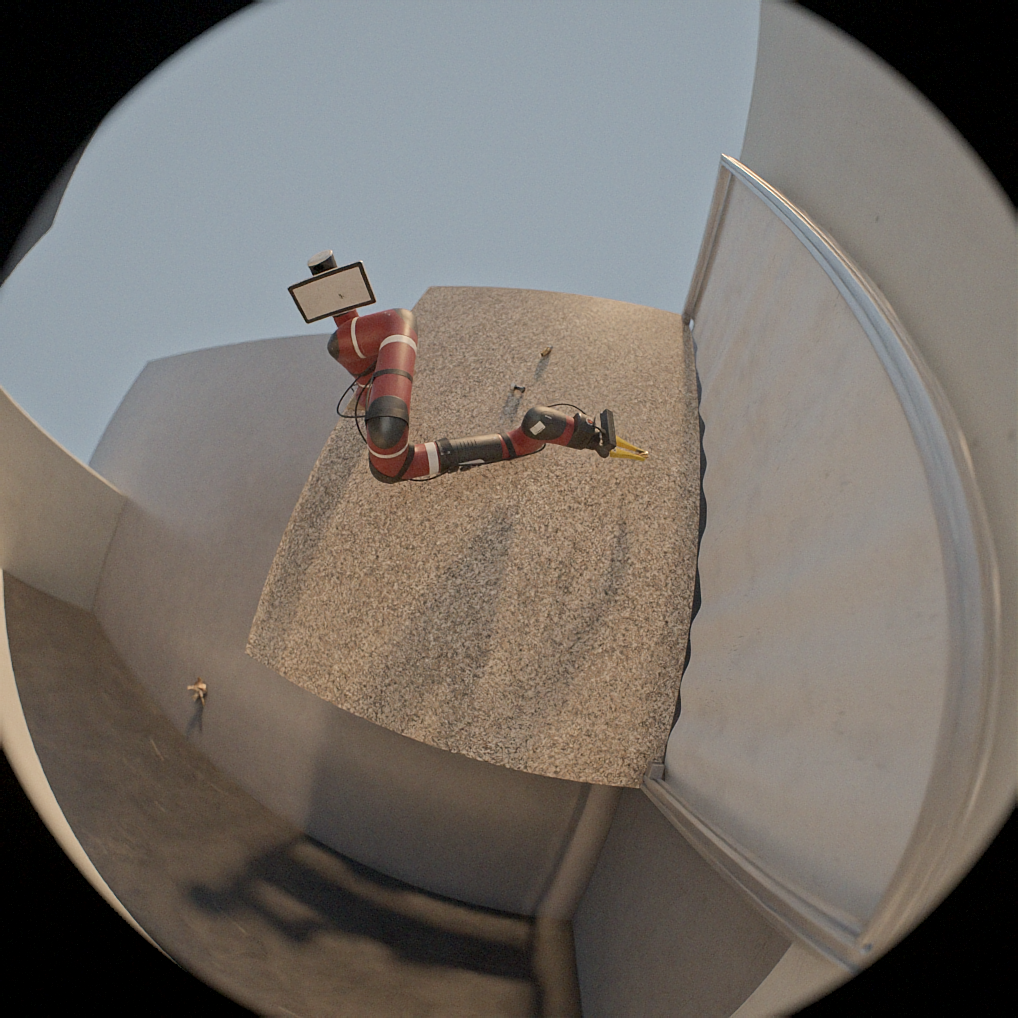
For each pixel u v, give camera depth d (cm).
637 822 93.0
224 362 271.1
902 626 21.6
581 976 45.2
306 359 249.9
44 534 100.8
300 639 91.1
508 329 140.3
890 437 28.3
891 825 9.8
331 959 31.9
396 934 59.8
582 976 44.8
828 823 18.2
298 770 126.9
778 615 49.5
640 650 87.3
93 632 134.3
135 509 202.1
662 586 94.1
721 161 69.8
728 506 84.6
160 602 165.0
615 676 84.9
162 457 224.3
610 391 123.3
